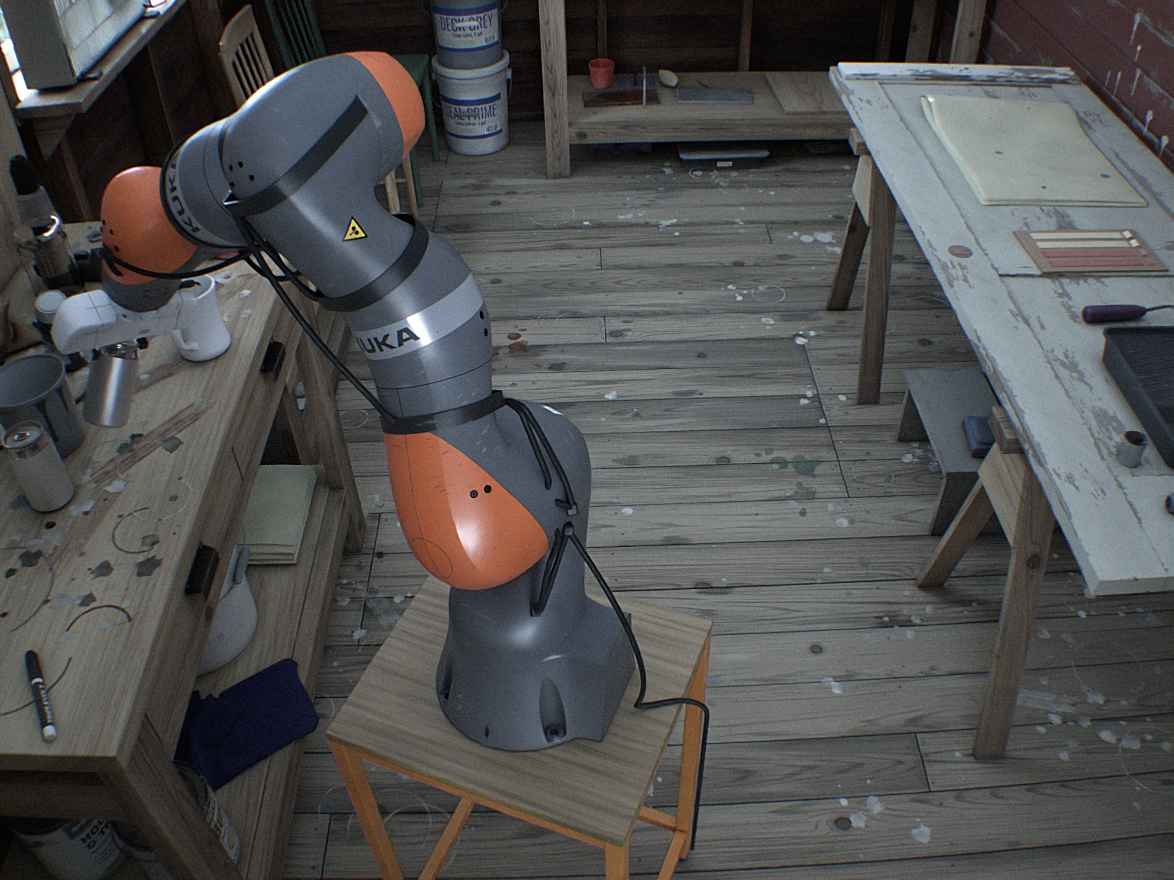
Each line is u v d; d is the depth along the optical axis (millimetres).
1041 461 1631
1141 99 2619
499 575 1071
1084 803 1970
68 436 1468
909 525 2566
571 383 3029
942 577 2372
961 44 3634
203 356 1638
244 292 1799
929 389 2605
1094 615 2332
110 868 1679
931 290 3360
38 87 1917
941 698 2178
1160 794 1971
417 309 975
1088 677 2198
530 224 3737
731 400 2953
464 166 4111
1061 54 3073
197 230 1062
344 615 2399
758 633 2335
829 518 2592
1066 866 1872
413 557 2532
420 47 4273
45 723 1115
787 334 3187
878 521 2579
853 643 2299
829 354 3106
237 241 1075
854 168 4028
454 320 996
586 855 1940
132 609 1259
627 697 1355
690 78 4192
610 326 3241
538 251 3593
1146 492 1569
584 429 2875
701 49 4305
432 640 1433
